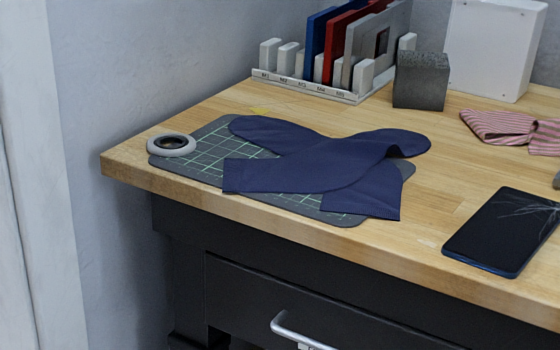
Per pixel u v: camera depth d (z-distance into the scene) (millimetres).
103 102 923
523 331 756
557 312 693
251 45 1170
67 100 870
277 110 1048
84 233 974
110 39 897
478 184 886
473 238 769
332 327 885
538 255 762
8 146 805
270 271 899
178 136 942
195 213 918
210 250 935
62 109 868
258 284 915
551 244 780
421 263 745
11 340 984
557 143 981
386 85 1146
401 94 1058
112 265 1049
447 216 820
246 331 966
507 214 811
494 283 717
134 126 990
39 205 863
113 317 1092
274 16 1200
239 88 1112
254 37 1170
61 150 865
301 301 891
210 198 852
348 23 1079
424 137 986
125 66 936
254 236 885
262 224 830
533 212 816
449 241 762
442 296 787
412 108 1068
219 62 1110
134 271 1100
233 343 1471
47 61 802
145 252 1108
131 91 961
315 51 1088
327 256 842
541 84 1180
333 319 878
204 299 992
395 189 857
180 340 1089
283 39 1248
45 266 906
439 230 795
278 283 897
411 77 1043
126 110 965
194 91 1080
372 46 1102
